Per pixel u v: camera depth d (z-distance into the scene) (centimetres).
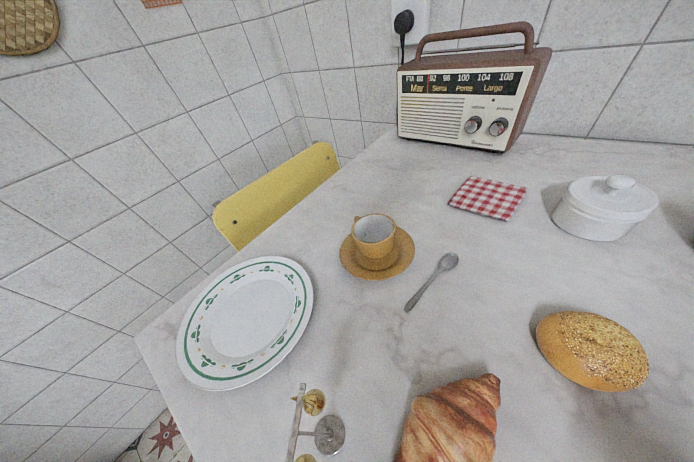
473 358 22.8
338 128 85.1
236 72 71.7
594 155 40.9
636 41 35.9
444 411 17.3
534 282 27.0
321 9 60.3
